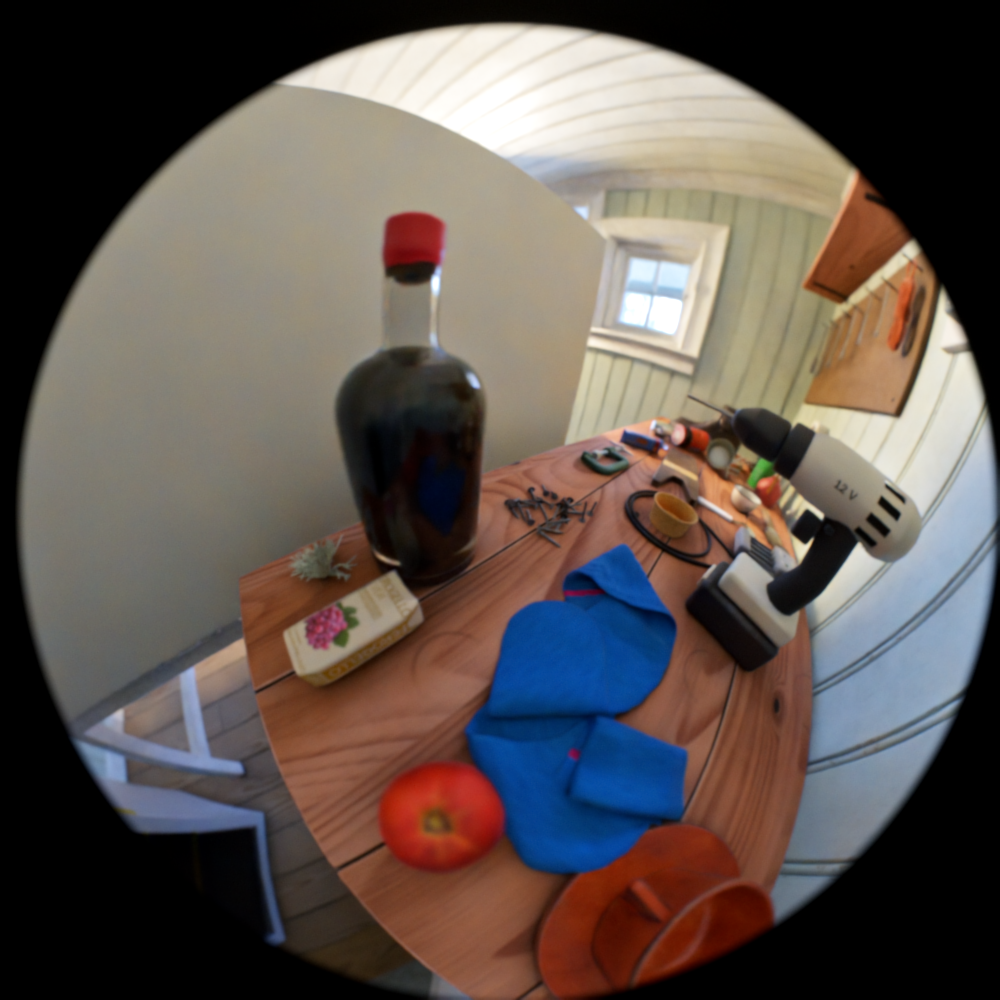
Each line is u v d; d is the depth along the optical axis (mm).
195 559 190
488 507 331
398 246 89
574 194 737
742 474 646
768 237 350
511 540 288
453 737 131
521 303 386
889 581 96
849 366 246
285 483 267
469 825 62
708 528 354
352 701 135
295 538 311
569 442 1579
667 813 78
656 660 183
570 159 501
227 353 141
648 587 235
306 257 143
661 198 528
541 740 131
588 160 483
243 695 566
